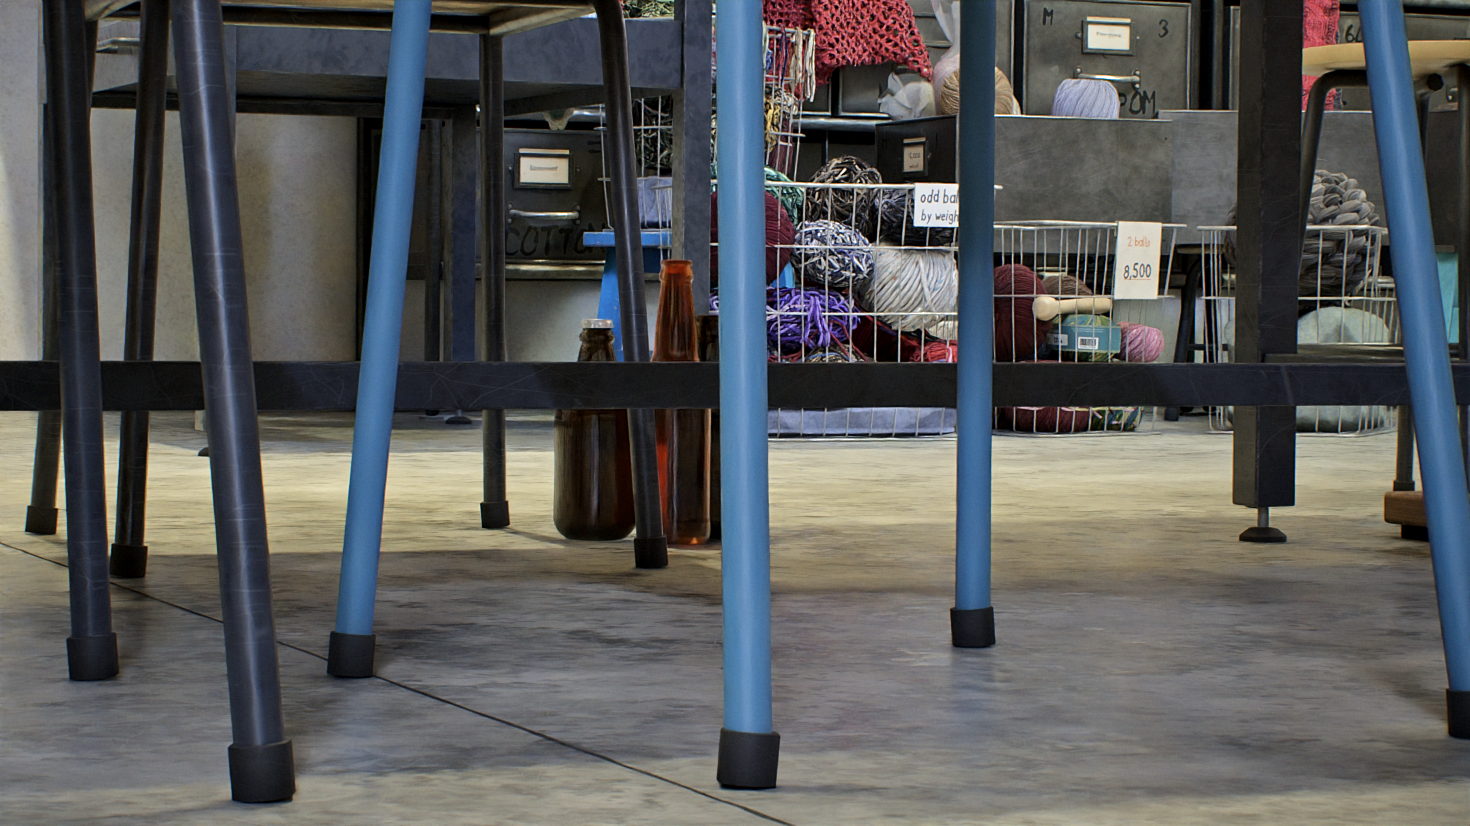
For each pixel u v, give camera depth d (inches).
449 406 83.14
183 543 105.87
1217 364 92.01
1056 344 197.08
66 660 72.10
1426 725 63.39
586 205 215.52
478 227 212.63
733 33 55.66
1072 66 228.87
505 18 108.01
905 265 187.30
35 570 95.14
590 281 228.52
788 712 64.27
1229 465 163.49
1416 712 65.39
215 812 51.25
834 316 185.71
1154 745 60.08
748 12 55.74
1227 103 234.57
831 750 58.94
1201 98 237.74
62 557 99.86
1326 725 63.21
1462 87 123.99
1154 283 198.17
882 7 219.87
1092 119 212.62
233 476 52.60
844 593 90.31
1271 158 110.64
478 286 229.40
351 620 69.06
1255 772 56.78
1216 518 123.31
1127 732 61.84
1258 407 110.82
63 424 67.86
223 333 52.81
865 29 220.61
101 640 68.28
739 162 55.38
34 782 54.21
